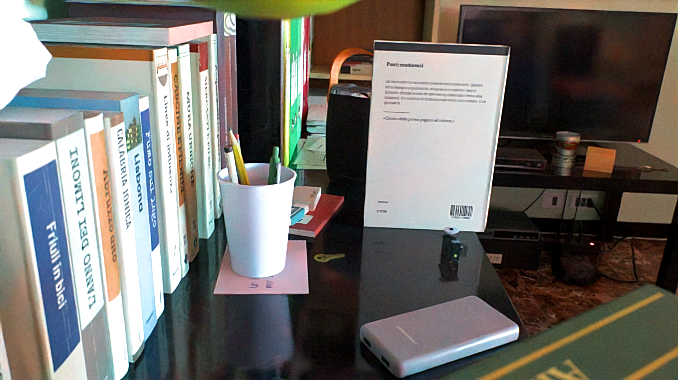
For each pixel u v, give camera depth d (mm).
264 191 562
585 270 1995
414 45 678
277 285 591
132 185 443
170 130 540
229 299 562
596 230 2518
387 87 696
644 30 1975
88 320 382
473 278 626
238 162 572
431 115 706
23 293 315
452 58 681
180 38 546
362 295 580
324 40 2269
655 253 2353
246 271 602
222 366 460
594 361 188
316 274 621
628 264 2240
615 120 2084
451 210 748
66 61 493
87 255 376
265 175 638
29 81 314
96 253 391
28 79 313
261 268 600
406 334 486
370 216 754
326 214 776
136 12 707
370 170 732
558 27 1980
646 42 1988
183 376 446
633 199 2476
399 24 2239
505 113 2088
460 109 702
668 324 213
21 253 307
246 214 572
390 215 753
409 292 590
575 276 2002
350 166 897
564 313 1857
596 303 1929
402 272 634
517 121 2097
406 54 681
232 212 578
